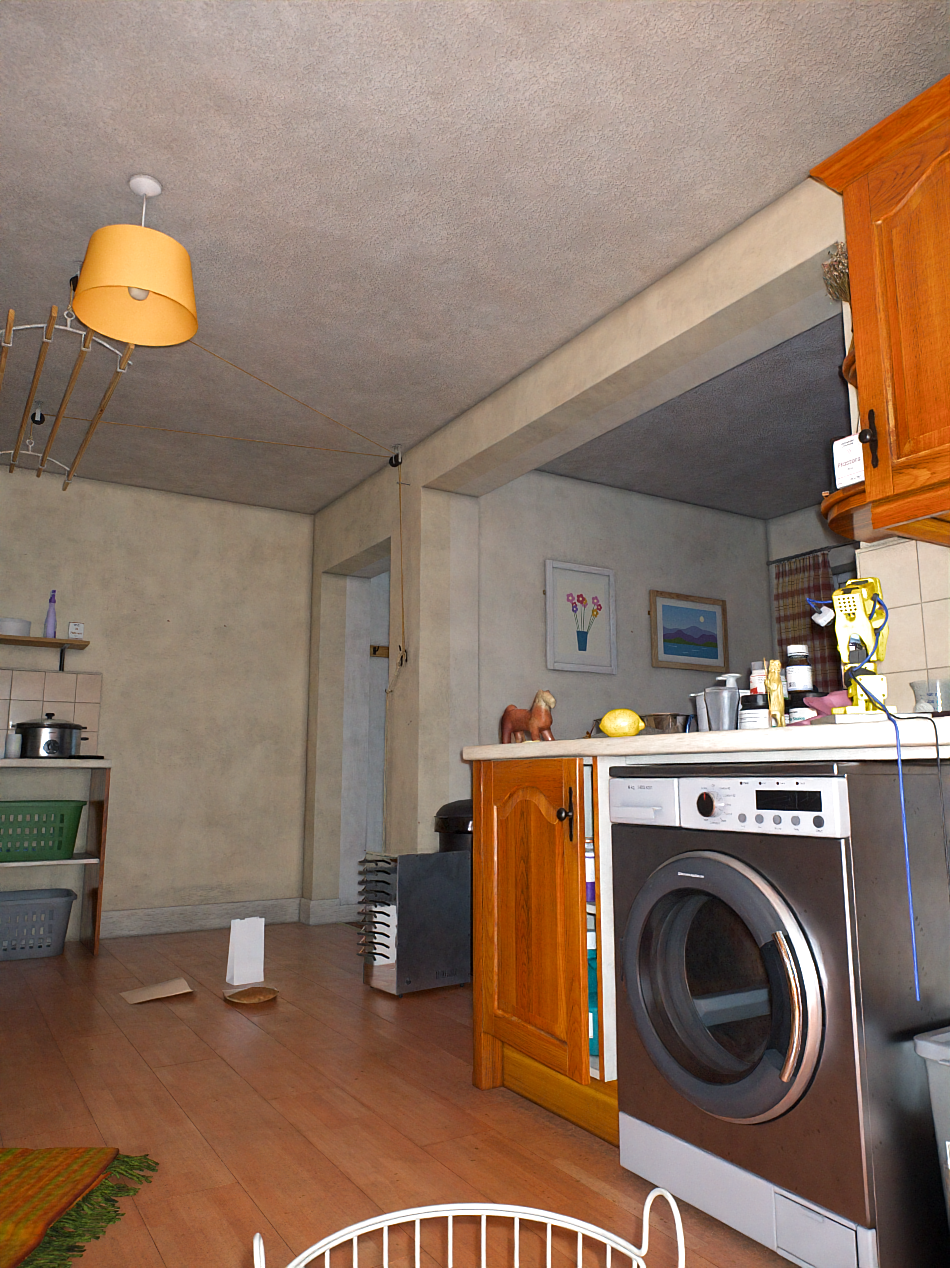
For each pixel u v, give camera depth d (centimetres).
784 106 218.4
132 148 232.9
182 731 496.5
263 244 274.8
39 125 224.8
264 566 535.1
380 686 564.0
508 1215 102.2
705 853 170.5
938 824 161.9
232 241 273.2
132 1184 181.0
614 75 208.8
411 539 435.7
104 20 193.6
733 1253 154.7
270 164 239.0
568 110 219.7
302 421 410.7
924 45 200.2
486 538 452.3
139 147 232.6
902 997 149.8
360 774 531.3
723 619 531.2
